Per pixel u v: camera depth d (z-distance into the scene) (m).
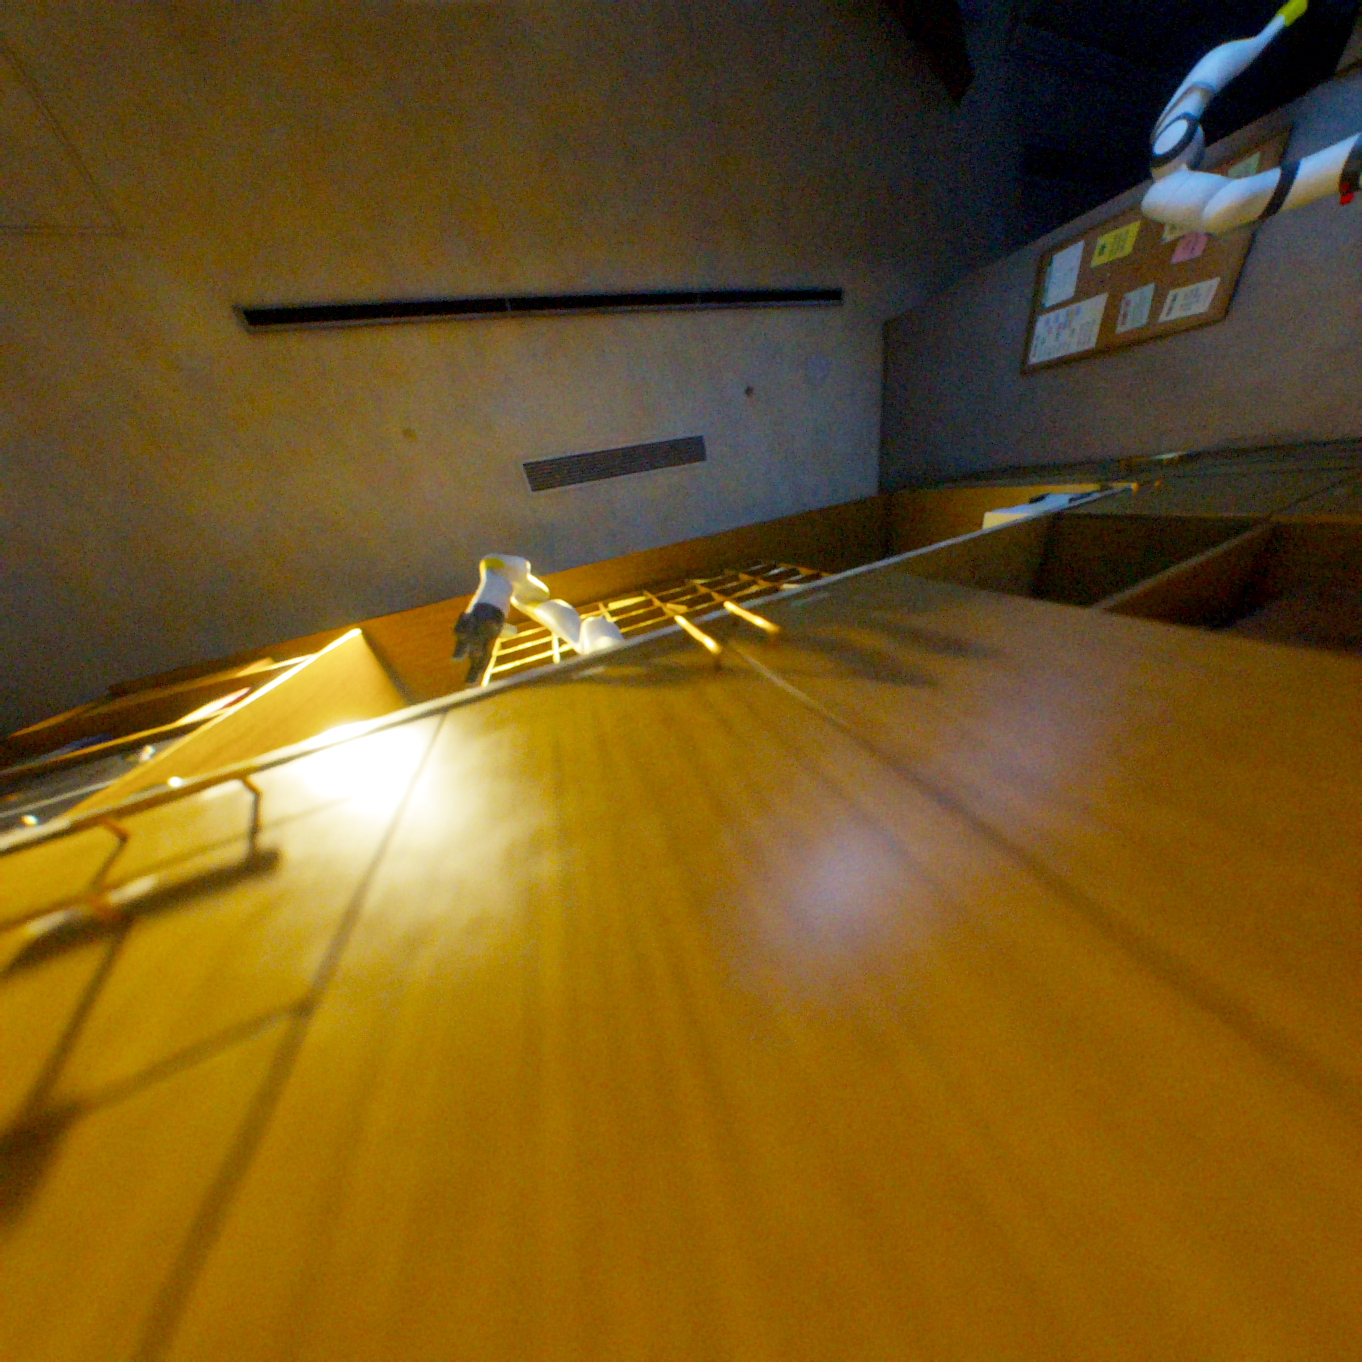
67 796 0.595
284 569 1.869
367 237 1.574
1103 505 1.006
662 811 0.313
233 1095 0.187
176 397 1.526
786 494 2.865
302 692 0.990
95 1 1.155
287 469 1.742
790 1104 0.154
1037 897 0.206
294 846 0.349
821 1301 0.115
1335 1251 0.107
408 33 1.418
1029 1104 0.143
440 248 1.673
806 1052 0.168
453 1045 0.192
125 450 1.523
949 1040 0.163
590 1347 0.114
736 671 0.512
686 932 0.224
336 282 1.587
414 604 2.159
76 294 1.341
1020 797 0.264
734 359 2.357
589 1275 0.126
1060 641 0.437
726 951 0.211
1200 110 1.111
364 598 2.051
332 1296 0.130
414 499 1.980
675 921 0.231
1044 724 0.323
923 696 0.390
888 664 0.459
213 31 1.255
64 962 0.274
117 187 1.294
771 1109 0.154
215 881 0.325
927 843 0.247
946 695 0.384
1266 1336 0.098
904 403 2.737
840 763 0.326
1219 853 0.208
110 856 0.382
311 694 1.019
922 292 2.688
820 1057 0.165
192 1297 0.134
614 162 1.793
